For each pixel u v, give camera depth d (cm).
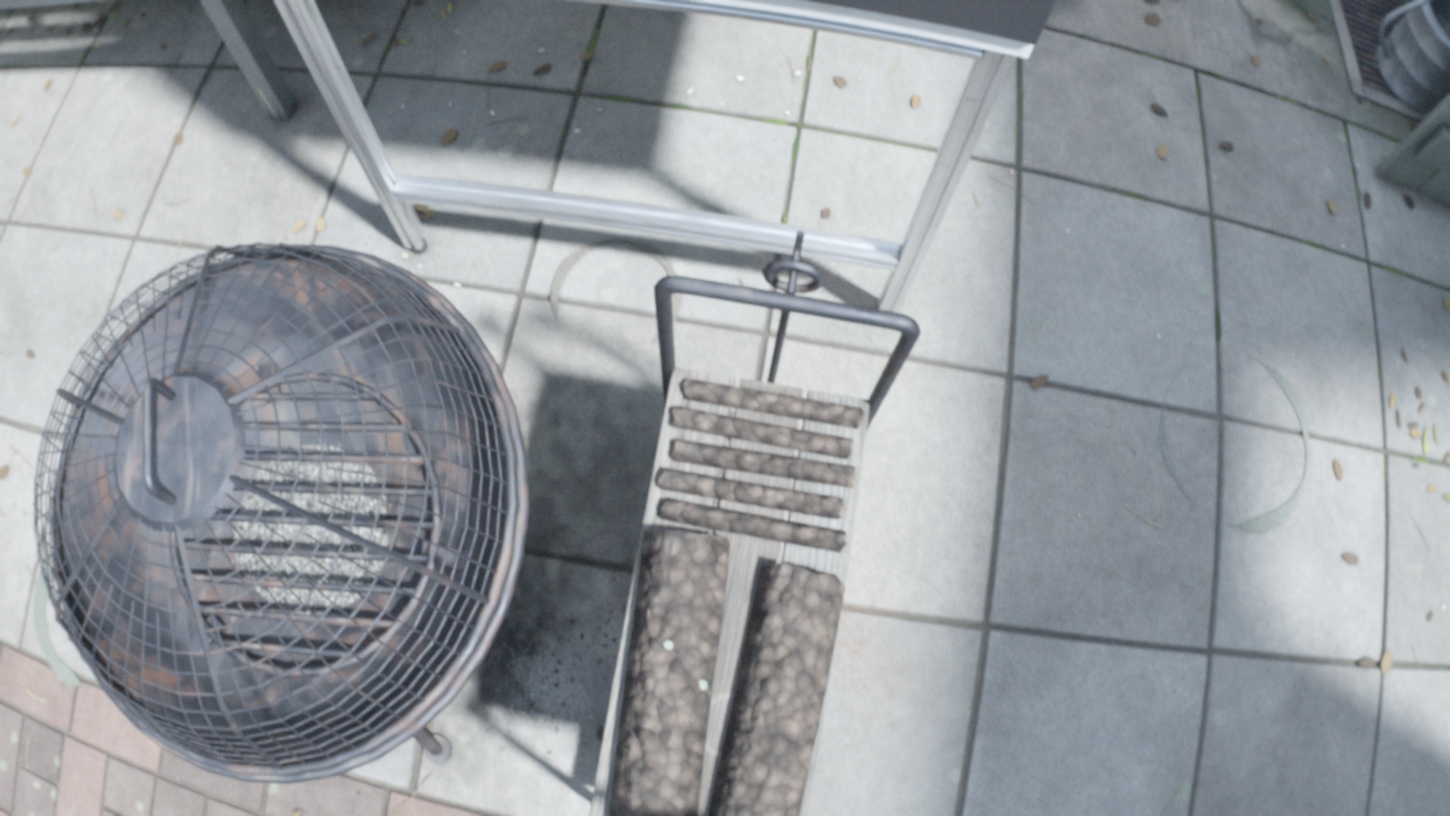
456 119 168.6
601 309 157.6
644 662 97.5
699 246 161.3
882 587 144.2
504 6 177.4
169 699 96.3
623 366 154.3
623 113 169.5
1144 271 162.4
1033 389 154.7
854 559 145.5
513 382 153.0
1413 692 138.1
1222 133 173.5
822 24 92.3
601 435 150.6
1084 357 156.9
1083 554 146.2
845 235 138.2
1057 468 150.5
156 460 78.6
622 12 177.2
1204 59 179.4
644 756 94.0
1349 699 138.0
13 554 140.3
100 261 158.7
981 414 153.2
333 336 116.5
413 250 158.4
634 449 150.0
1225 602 143.9
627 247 161.0
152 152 166.6
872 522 147.3
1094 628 142.5
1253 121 175.1
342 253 106.5
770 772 93.8
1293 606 143.6
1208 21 183.2
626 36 175.3
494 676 138.5
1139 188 168.0
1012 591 144.2
